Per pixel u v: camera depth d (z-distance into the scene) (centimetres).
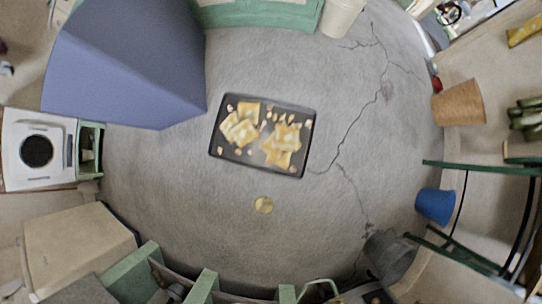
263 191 52.7
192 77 42.2
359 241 51.3
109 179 52.3
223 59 55.3
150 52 19.0
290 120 52.1
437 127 54.0
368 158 53.2
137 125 36.3
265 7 42.7
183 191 52.6
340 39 56.0
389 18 58.5
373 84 54.8
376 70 55.3
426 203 41.6
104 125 52.1
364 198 52.4
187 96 38.2
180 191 52.6
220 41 55.9
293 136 47.6
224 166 53.1
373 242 45.9
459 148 38.2
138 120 33.4
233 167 53.1
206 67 55.1
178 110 41.1
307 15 44.5
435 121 53.5
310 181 52.9
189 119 54.0
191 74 41.5
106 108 17.3
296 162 53.1
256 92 54.4
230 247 51.4
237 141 49.8
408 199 52.0
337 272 50.3
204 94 52.5
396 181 52.6
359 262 50.5
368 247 46.4
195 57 44.7
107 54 7.5
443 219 30.4
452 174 41.8
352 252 51.0
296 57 55.2
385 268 28.4
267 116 53.2
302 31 56.1
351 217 52.0
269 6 41.9
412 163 53.0
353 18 39.1
